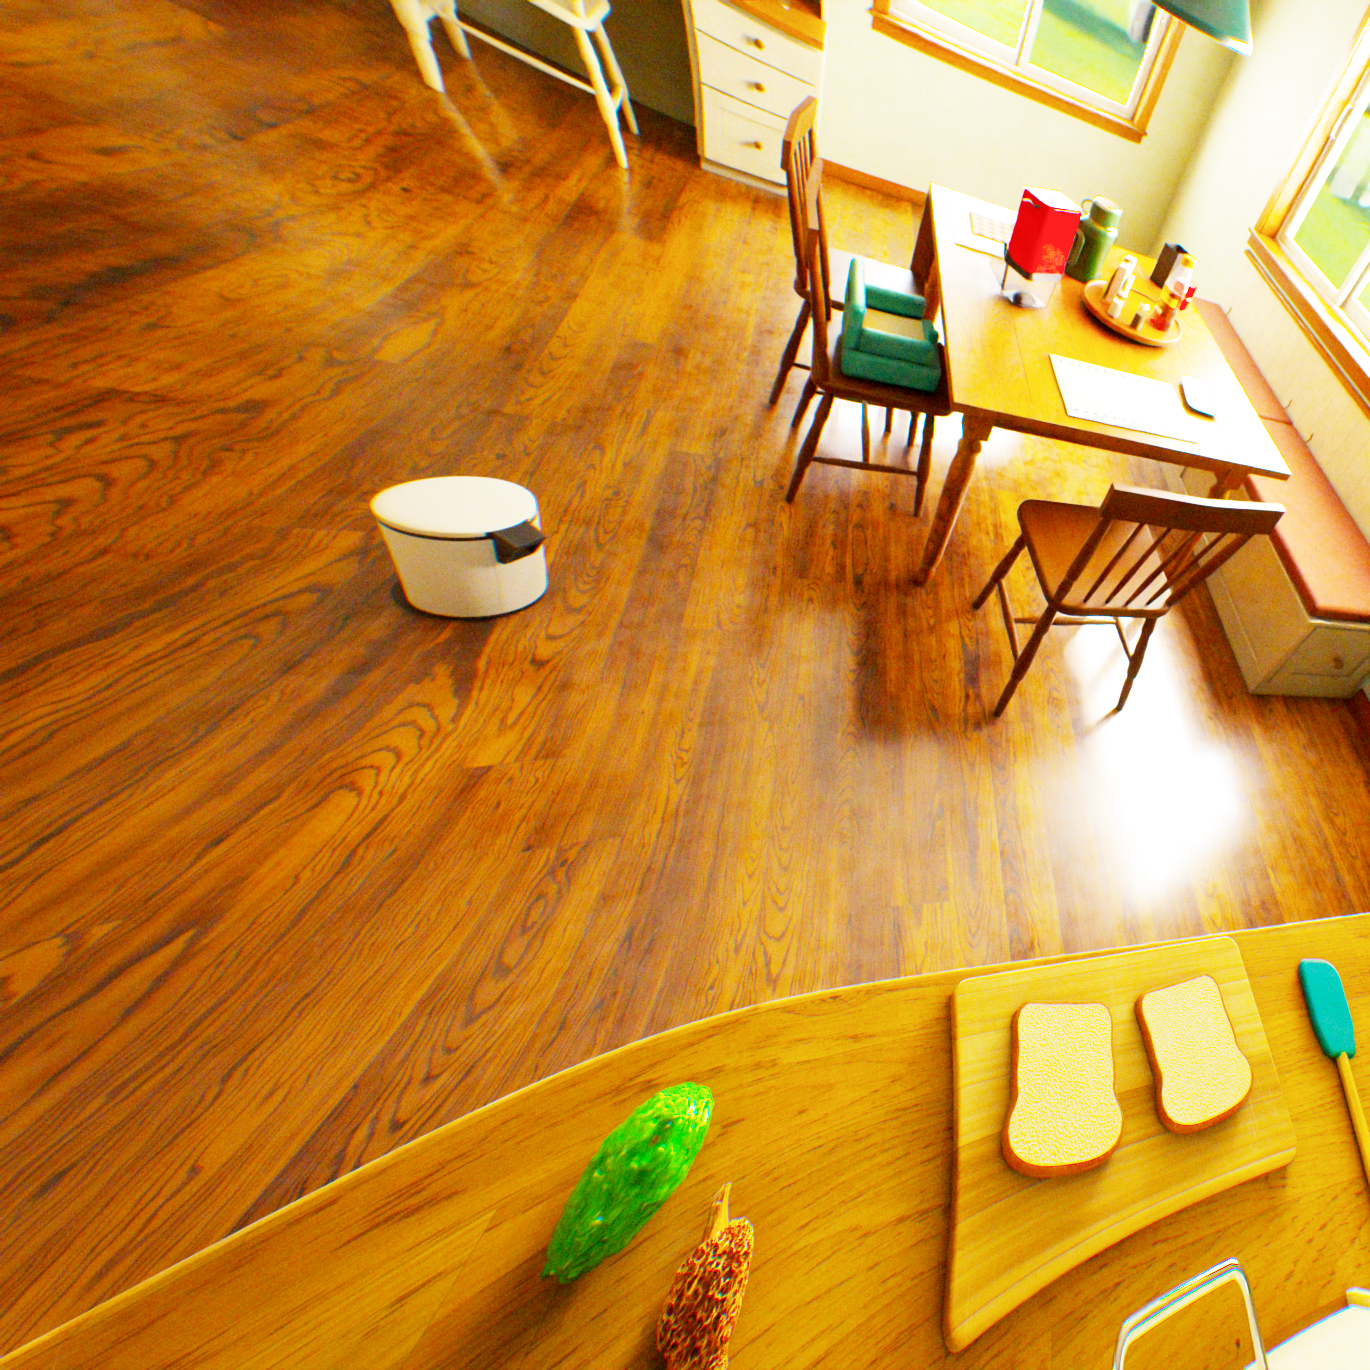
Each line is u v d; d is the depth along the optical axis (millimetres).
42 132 2298
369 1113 1244
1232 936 864
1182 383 2266
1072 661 2278
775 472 2337
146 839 1390
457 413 2045
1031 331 2095
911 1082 649
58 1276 1191
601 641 1732
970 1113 637
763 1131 604
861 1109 627
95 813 1407
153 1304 552
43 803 1412
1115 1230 633
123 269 2081
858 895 1566
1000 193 4391
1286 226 3648
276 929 1336
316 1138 1233
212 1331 548
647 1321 559
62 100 2390
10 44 2466
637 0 3534
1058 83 4135
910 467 2620
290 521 1740
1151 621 2010
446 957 1330
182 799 1421
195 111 2523
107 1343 548
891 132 4026
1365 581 2462
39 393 1832
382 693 1547
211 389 1915
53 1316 1180
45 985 1304
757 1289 572
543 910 1380
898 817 1719
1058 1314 614
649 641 1776
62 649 1538
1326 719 2572
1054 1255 612
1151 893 1842
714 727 1693
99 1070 1263
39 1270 1193
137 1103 1249
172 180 2316
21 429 1776
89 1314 552
